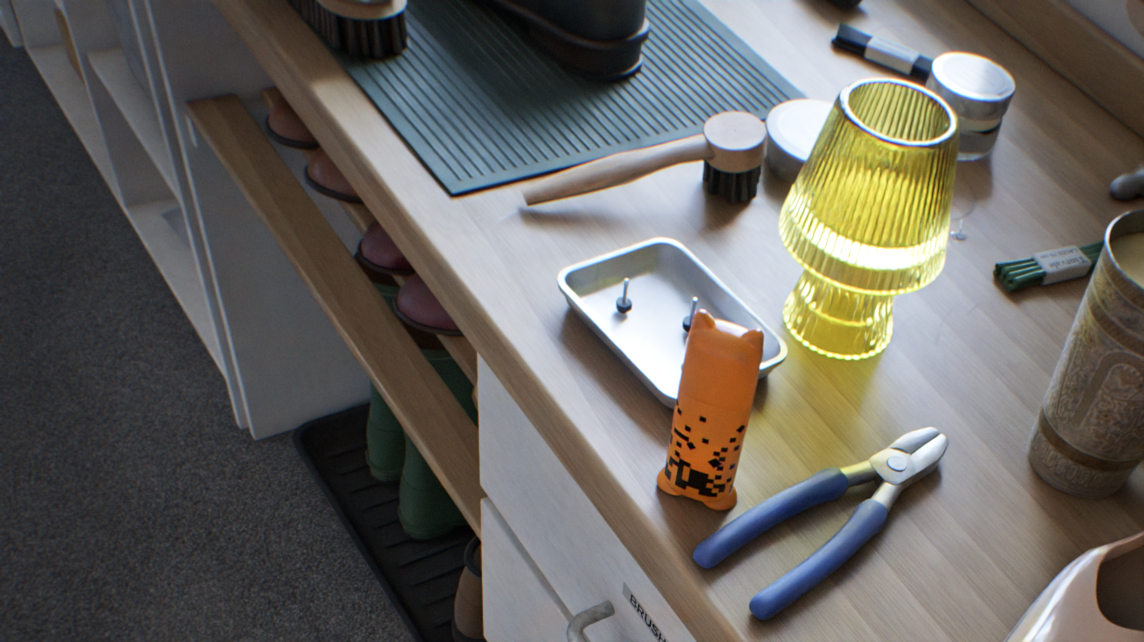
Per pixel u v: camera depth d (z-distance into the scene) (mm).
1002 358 722
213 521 1643
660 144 790
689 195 766
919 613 589
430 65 797
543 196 718
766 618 564
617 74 821
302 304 1609
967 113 817
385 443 1660
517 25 845
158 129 1564
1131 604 608
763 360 677
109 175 1873
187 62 1283
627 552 689
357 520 1683
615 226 732
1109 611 606
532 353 651
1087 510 655
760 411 656
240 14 819
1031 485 659
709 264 726
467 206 718
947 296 750
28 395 1718
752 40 900
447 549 1681
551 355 653
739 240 746
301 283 1582
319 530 1666
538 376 641
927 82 832
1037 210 828
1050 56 953
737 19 915
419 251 708
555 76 814
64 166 2029
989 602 601
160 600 1553
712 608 569
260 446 1738
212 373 1806
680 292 703
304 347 1666
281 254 1531
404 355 1134
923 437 647
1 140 2040
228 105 1318
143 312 1857
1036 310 758
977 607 598
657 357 665
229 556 1613
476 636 1539
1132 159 894
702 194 769
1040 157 872
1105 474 642
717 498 598
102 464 1667
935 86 819
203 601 1563
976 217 810
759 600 560
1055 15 934
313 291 1171
